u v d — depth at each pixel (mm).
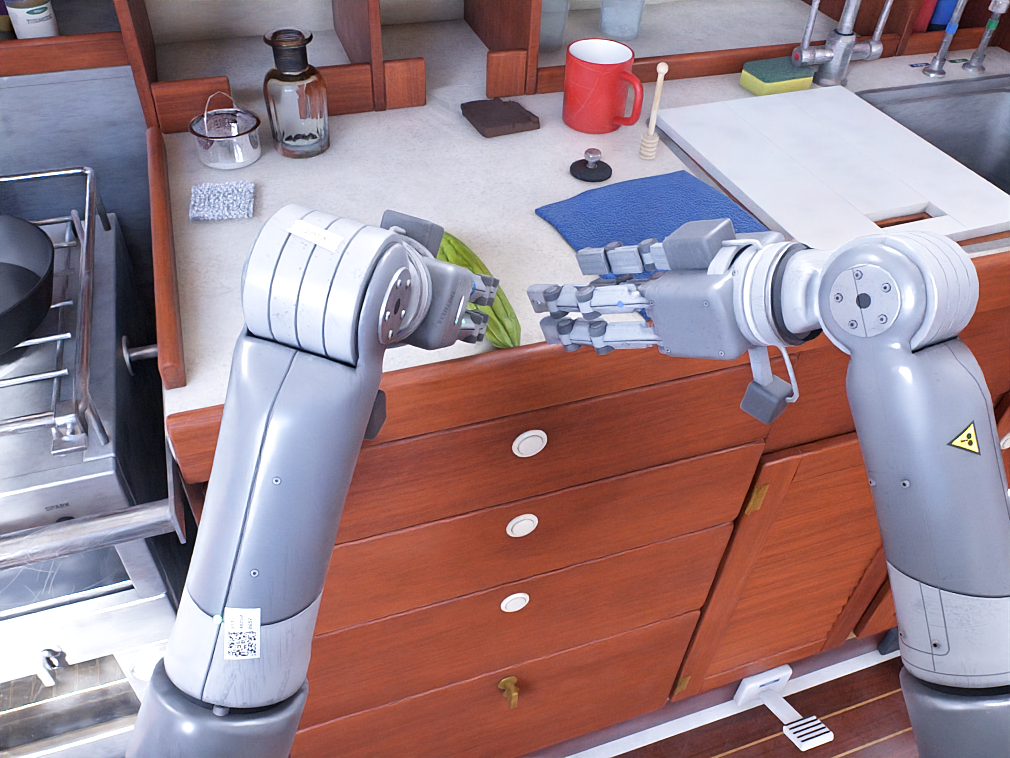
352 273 362
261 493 379
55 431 653
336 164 913
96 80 916
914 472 424
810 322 459
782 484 926
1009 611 415
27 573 772
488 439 703
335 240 368
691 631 1114
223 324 704
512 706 1018
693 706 1369
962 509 416
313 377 378
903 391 421
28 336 715
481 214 850
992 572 415
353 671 887
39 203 985
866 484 1010
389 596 813
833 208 865
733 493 903
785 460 894
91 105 932
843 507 1026
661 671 1172
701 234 510
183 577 881
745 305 489
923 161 951
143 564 734
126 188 1008
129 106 946
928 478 420
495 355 648
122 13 848
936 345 429
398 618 846
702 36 1248
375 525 731
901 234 431
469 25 1233
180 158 909
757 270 483
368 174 900
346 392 380
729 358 505
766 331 487
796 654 1312
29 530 575
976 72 1189
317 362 380
